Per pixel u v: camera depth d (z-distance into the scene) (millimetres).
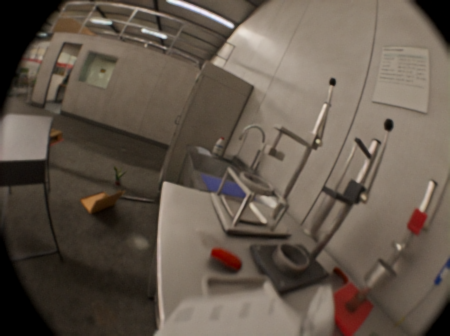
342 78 742
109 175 1789
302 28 1208
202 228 451
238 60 2985
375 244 436
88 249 787
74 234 789
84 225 933
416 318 141
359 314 246
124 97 3239
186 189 635
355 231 531
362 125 607
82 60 2224
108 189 1543
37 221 553
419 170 341
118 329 444
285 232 596
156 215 1643
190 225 438
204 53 10197
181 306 98
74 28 1948
